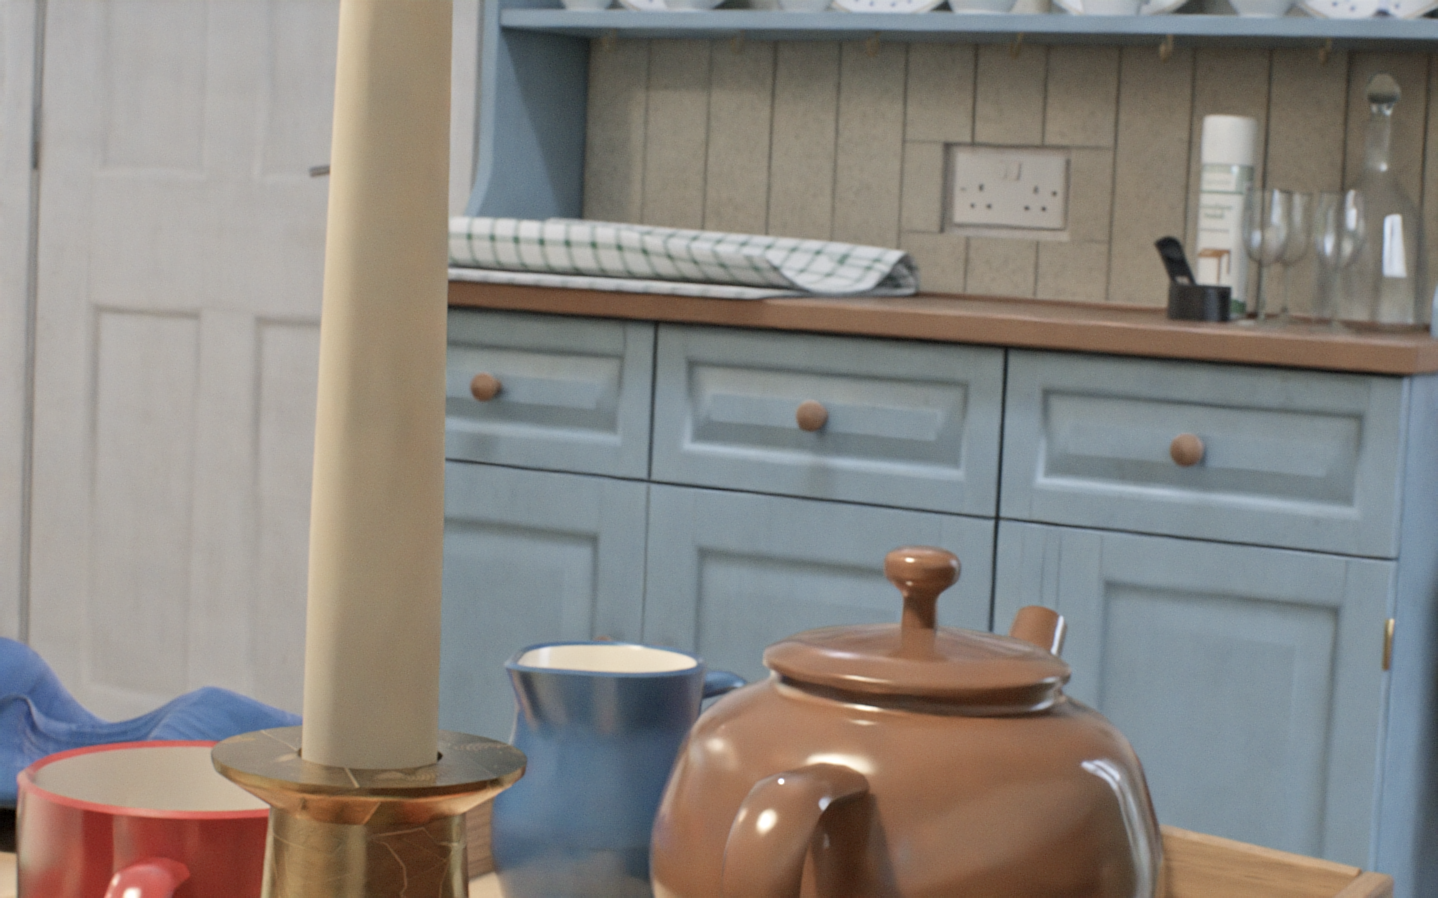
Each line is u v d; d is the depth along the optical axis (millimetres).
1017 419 2854
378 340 425
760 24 3250
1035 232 3329
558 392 3138
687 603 3065
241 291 3894
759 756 741
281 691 3900
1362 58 3095
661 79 3559
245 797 751
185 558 3986
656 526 3080
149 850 665
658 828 772
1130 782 756
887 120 3399
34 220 4086
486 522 3199
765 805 684
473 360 3200
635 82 3579
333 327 428
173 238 3953
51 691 1061
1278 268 3158
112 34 4009
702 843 745
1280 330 2779
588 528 3126
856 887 717
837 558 2968
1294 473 2708
